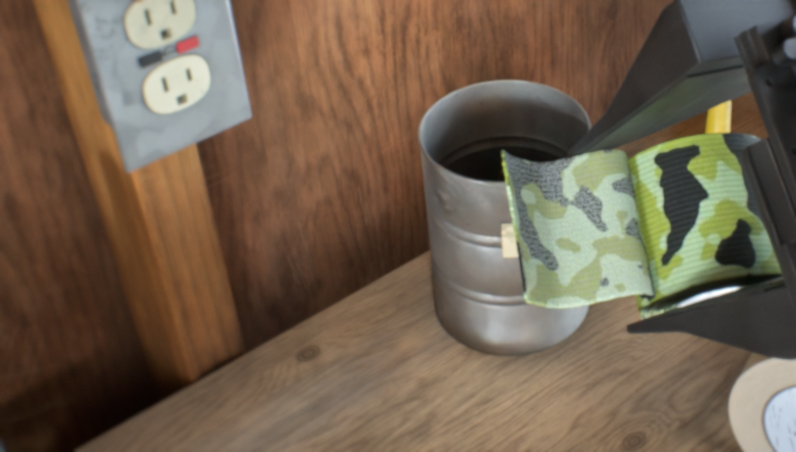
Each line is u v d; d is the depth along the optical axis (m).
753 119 0.965
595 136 0.396
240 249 0.856
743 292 0.360
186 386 0.781
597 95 1.054
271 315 0.908
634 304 0.805
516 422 0.728
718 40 0.356
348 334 0.784
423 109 0.916
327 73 0.836
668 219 0.400
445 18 0.887
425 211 0.971
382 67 0.868
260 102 0.808
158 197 0.677
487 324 0.755
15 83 0.684
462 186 0.692
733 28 0.360
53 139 0.716
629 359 0.767
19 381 0.780
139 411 0.863
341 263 0.933
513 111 0.776
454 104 0.758
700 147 0.405
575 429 0.724
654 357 0.768
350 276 0.947
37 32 0.679
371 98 0.874
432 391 0.747
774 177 0.336
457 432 0.722
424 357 0.768
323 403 0.739
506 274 0.727
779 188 0.335
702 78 0.363
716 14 0.359
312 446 0.714
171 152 0.617
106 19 0.558
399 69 0.880
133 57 0.577
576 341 0.779
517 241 0.379
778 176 0.335
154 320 0.771
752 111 0.974
